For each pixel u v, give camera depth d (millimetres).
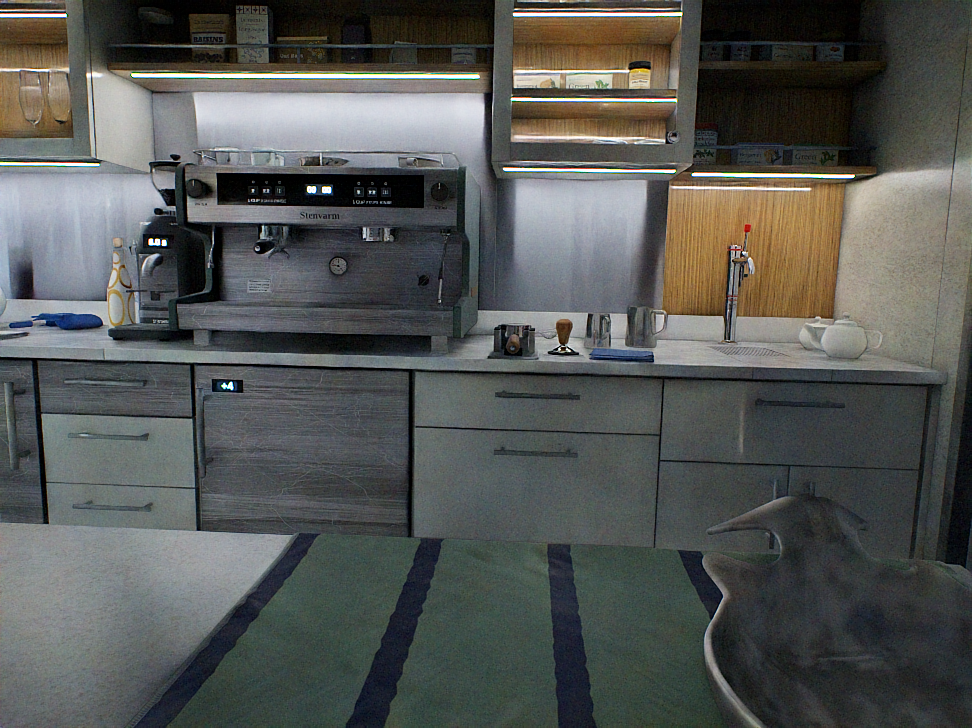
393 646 373
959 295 1528
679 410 1627
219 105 2181
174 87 2130
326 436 1691
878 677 306
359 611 411
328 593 433
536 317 2202
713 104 2089
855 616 321
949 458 1541
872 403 1596
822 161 1971
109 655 361
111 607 411
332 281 1910
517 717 316
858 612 322
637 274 2172
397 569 469
